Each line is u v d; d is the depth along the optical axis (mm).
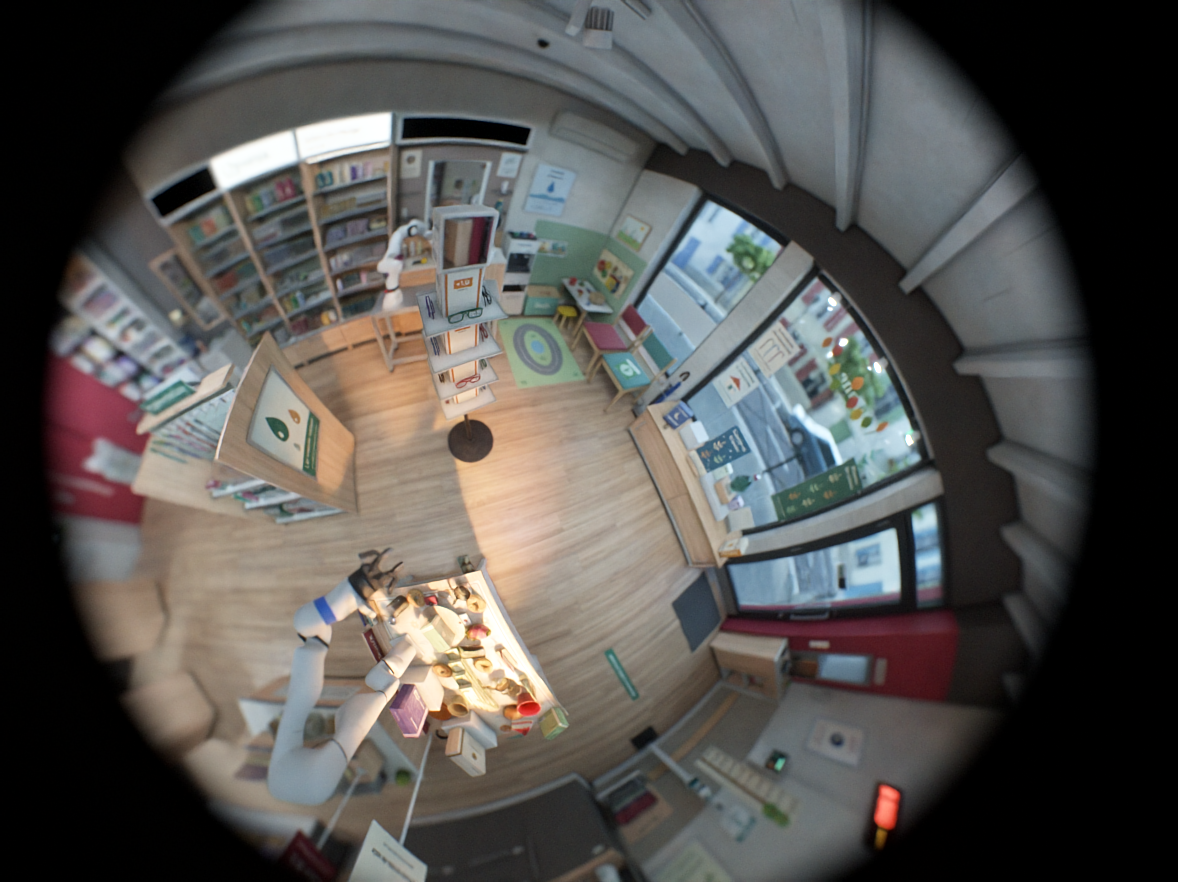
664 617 1497
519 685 498
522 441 1957
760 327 1260
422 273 1464
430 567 1203
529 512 1685
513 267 2098
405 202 926
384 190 685
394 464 1448
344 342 1510
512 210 1571
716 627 1506
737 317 1335
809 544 908
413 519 1325
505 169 1066
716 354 1625
